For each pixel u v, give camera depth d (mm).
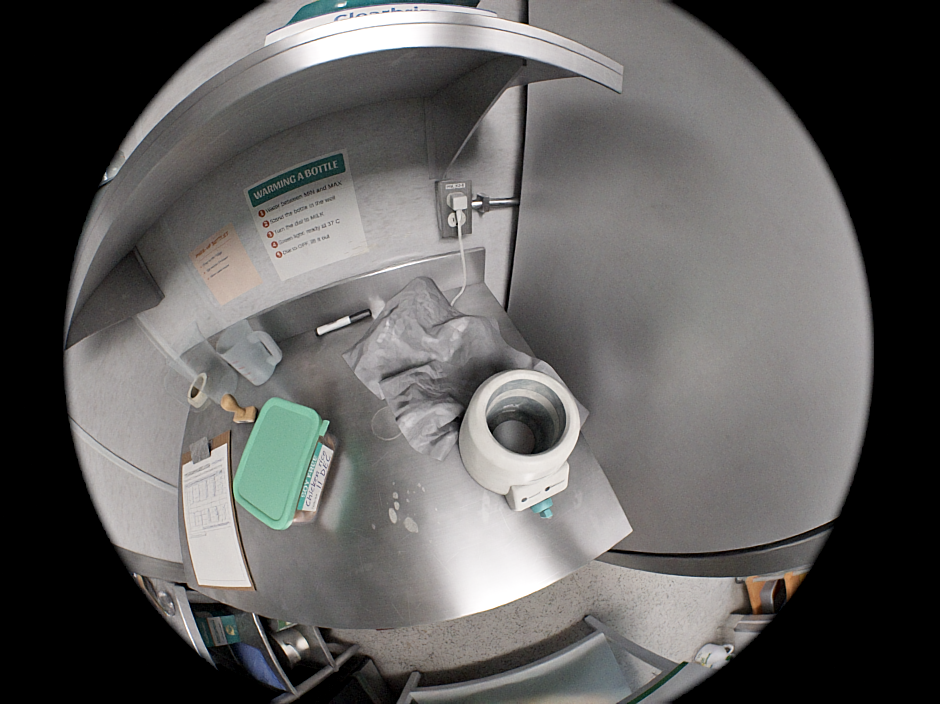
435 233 439
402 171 320
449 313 466
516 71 81
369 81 110
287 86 57
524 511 254
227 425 304
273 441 231
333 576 182
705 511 144
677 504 193
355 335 449
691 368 176
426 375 353
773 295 71
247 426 310
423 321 404
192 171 85
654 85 70
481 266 513
